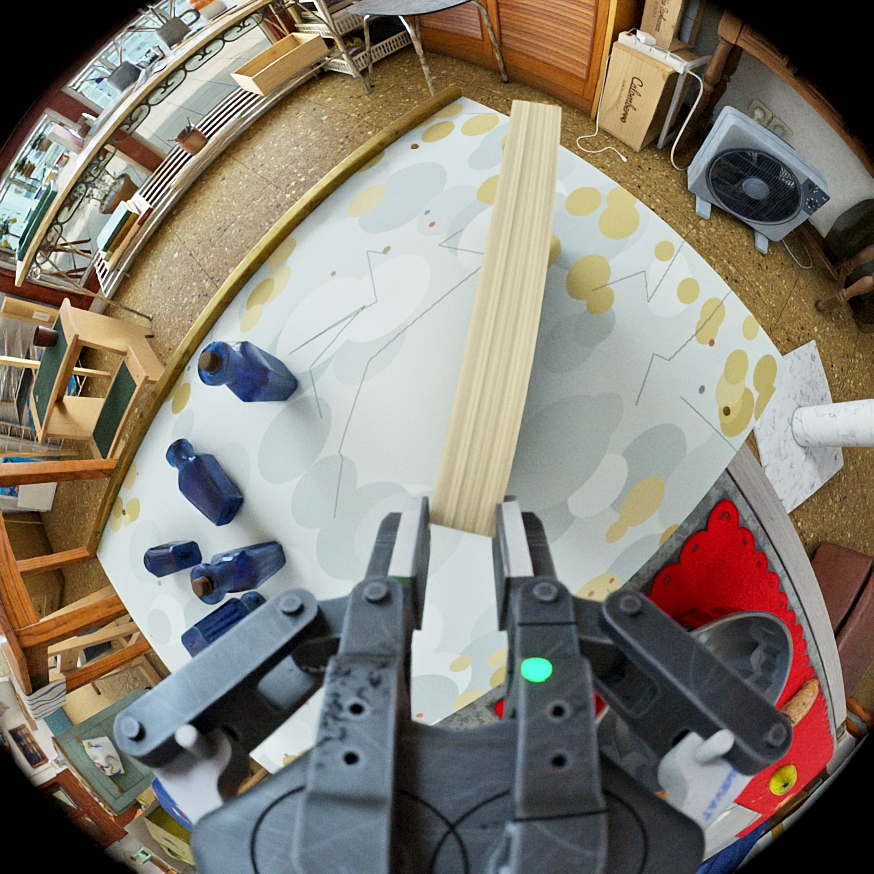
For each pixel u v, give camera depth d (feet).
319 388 0.803
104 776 1.707
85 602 2.505
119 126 1.406
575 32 1.618
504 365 0.352
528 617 0.223
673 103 1.855
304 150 3.314
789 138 1.371
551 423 0.720
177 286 3.600
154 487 0.905
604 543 0.700
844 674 1.092
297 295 0.816
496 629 0.737
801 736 0.693
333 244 0.801
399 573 0.273
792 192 1.604
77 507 4.085
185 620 0.895
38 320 2.752
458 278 0.750
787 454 2.417
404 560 0.286
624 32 1.293
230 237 3.458
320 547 0.805
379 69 3.171
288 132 3.371
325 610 0.253
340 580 0.797
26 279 1.639
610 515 0.698
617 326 0.693
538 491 0.724
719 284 0.642
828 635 0.746
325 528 0.802
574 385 0.711
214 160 3.594
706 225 2.570
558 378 0.717
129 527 0.937
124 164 4.204
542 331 0.721
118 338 2.875
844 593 1.520
